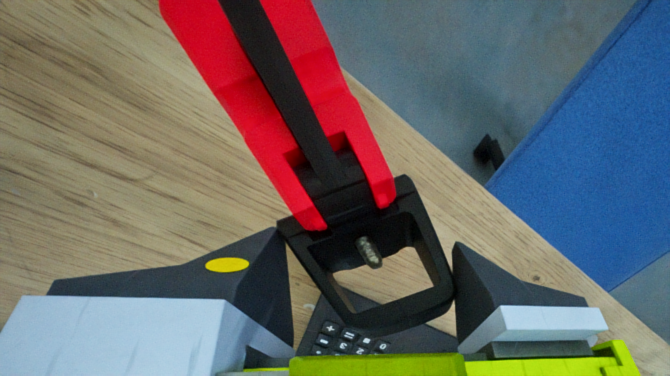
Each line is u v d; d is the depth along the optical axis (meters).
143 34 0.110
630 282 0.988
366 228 0.079
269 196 0.161
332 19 0.436
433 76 0.502
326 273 0.087
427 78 0.503
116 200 0.152
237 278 0.056
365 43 0.460
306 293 0.218
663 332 1.275
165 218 0.163
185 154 0.141
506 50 0.489
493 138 0.590
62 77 0.116
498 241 0.205
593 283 0.252
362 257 0.096
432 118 0.549
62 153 0.134
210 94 0.126
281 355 0.075
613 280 0.514
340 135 0.058
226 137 0.138
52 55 0.111
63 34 0.107
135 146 0.136
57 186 0.144
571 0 0.454
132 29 0.109
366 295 0.227
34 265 0.173
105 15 0.105
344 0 0.423
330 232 0.078
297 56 0.051
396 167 0.158
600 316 0.068
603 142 0.335
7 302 0.190
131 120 0.129
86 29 0.107
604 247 0.452
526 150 0.337
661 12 0.258
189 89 0.123
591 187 0.379
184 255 0.181
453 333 0.280
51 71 0.114
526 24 0.468
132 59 0.115
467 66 0.498
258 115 0.056
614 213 0.414
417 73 0.496
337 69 0.055
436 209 0.180
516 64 0.505
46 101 0.120
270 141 0.056
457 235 0.197
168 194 0.153
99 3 0.103
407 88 0.510
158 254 0.178
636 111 0.312
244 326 0.056
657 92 0.300
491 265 0.081
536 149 0.333
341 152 0.060
